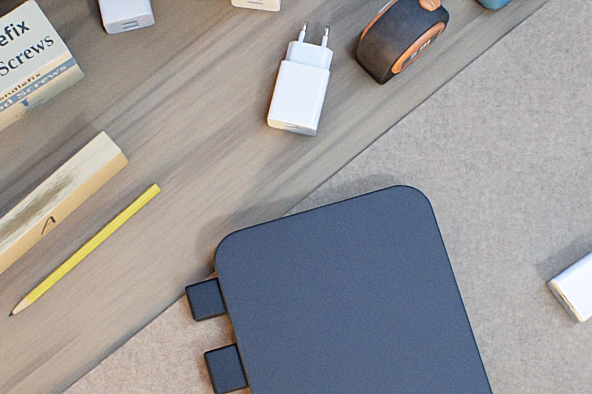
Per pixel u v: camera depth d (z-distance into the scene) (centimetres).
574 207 88.6
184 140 90.0
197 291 85.3
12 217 84.5
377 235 85.3
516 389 86.2
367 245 85.2
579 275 84.8
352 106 90.5
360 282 84.7
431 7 84.9
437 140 89.6
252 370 83.6
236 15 91.8
